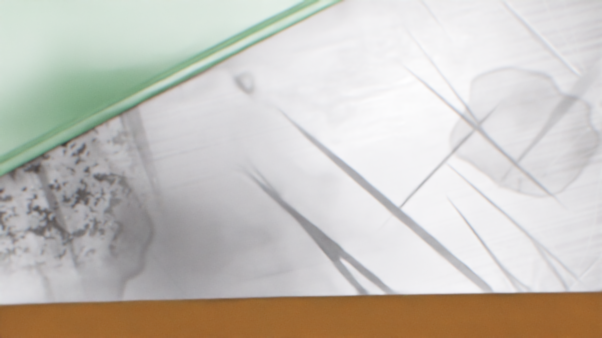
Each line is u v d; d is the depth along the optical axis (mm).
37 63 260
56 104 262
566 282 301
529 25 284
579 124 292
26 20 257
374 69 281
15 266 280
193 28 263
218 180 282
